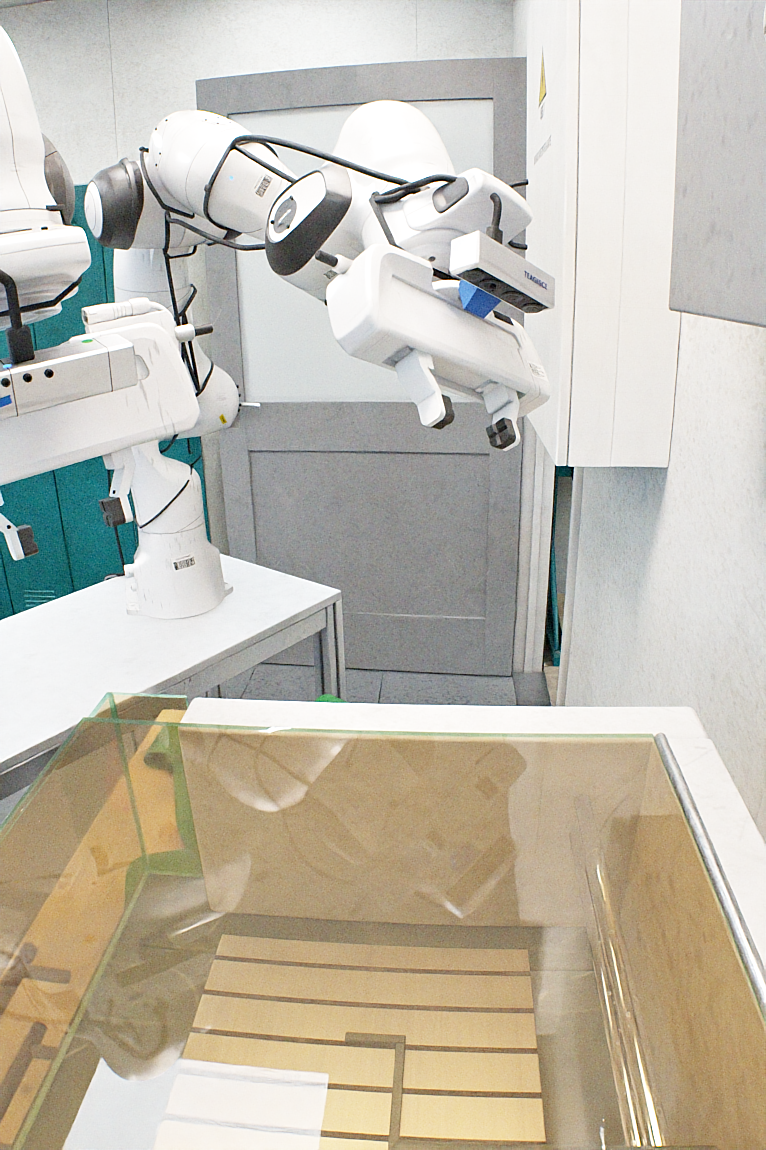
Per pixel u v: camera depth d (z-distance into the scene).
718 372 0.687
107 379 0.392
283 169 0.753
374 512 2.643
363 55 2.564
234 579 1.351
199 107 2.215
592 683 1.299
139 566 1.192
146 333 0.455
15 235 0.344
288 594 1.283
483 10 2.472
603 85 0.713
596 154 0.740
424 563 2.684
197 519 1.189
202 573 1.214
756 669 0.599
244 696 2.701
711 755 0.440
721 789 0.409
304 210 0.587
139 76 2.640
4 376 0.355
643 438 0.847
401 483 2.590
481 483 2.547
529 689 2.697
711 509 0.715
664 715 0.484
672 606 0.842
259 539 2.748
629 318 0.799
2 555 2.878
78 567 2.868
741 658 0.632
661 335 0.803
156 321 0.471
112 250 2.421
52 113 2.708
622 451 0.854
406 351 0.494
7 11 2.570
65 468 2.722
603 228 0.767
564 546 3.204
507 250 0.491
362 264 0.472
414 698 2.669
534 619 2.724
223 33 2.565
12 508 2.800
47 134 2.740
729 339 0.655
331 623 1.290
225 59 2.601
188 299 1.045
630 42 0.695
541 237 0.954
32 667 1.050
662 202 0.751
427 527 2.634
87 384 0.386
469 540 2.628
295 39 2.558
